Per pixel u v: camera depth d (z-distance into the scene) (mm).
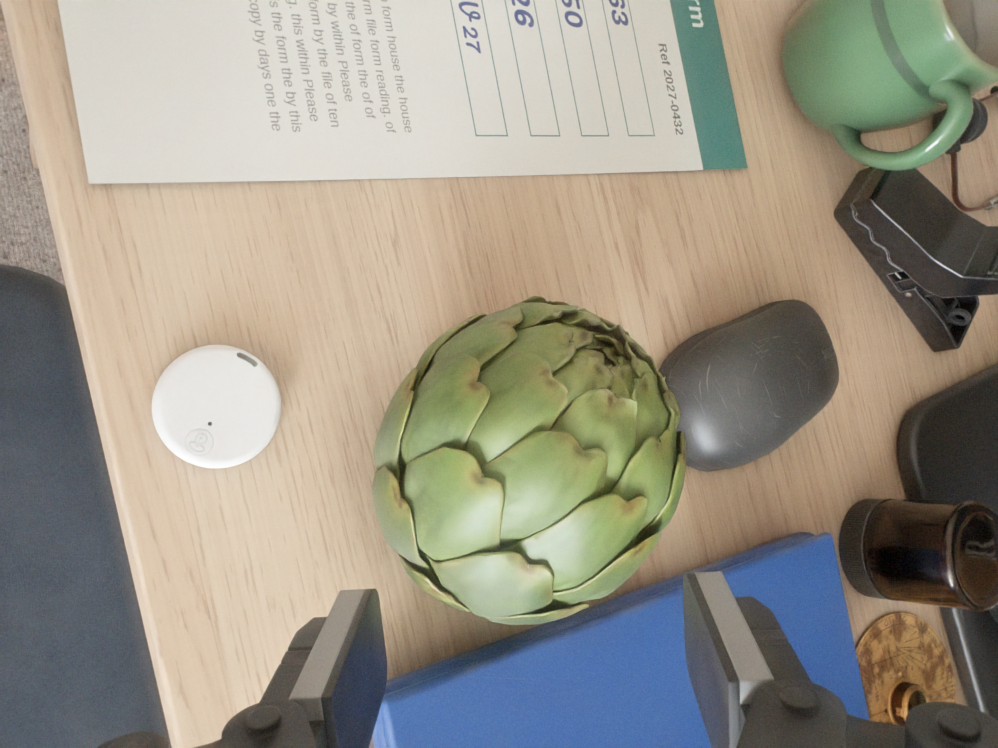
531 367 217
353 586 280
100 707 474
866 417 423
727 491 369
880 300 441
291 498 273
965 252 418
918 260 419
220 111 276
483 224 323
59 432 483
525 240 332
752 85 412
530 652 284
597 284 348
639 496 218
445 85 322
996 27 394
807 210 421
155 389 251
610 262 353
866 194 417
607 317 348
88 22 258
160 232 263
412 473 227
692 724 315
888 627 409
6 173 900
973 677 424
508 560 220
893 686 405
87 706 470
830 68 389
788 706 108
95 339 250
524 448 210
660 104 377
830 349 369
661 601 315
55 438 481
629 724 300
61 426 484
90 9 258
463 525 217
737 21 412
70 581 475
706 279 379
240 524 264
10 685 452
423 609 291
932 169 480
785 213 412
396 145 308
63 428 485
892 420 433
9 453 467
